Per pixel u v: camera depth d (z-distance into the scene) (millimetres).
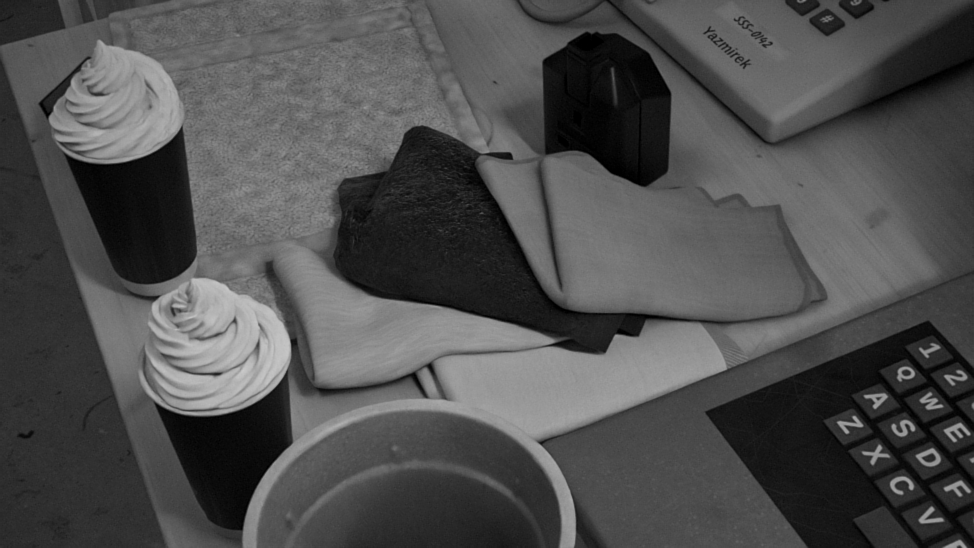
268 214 864
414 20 981
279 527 609
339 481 633
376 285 790
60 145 754
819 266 828
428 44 963
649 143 849
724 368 764
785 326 800
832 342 759
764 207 852
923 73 916
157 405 658
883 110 912
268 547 596
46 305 1884
